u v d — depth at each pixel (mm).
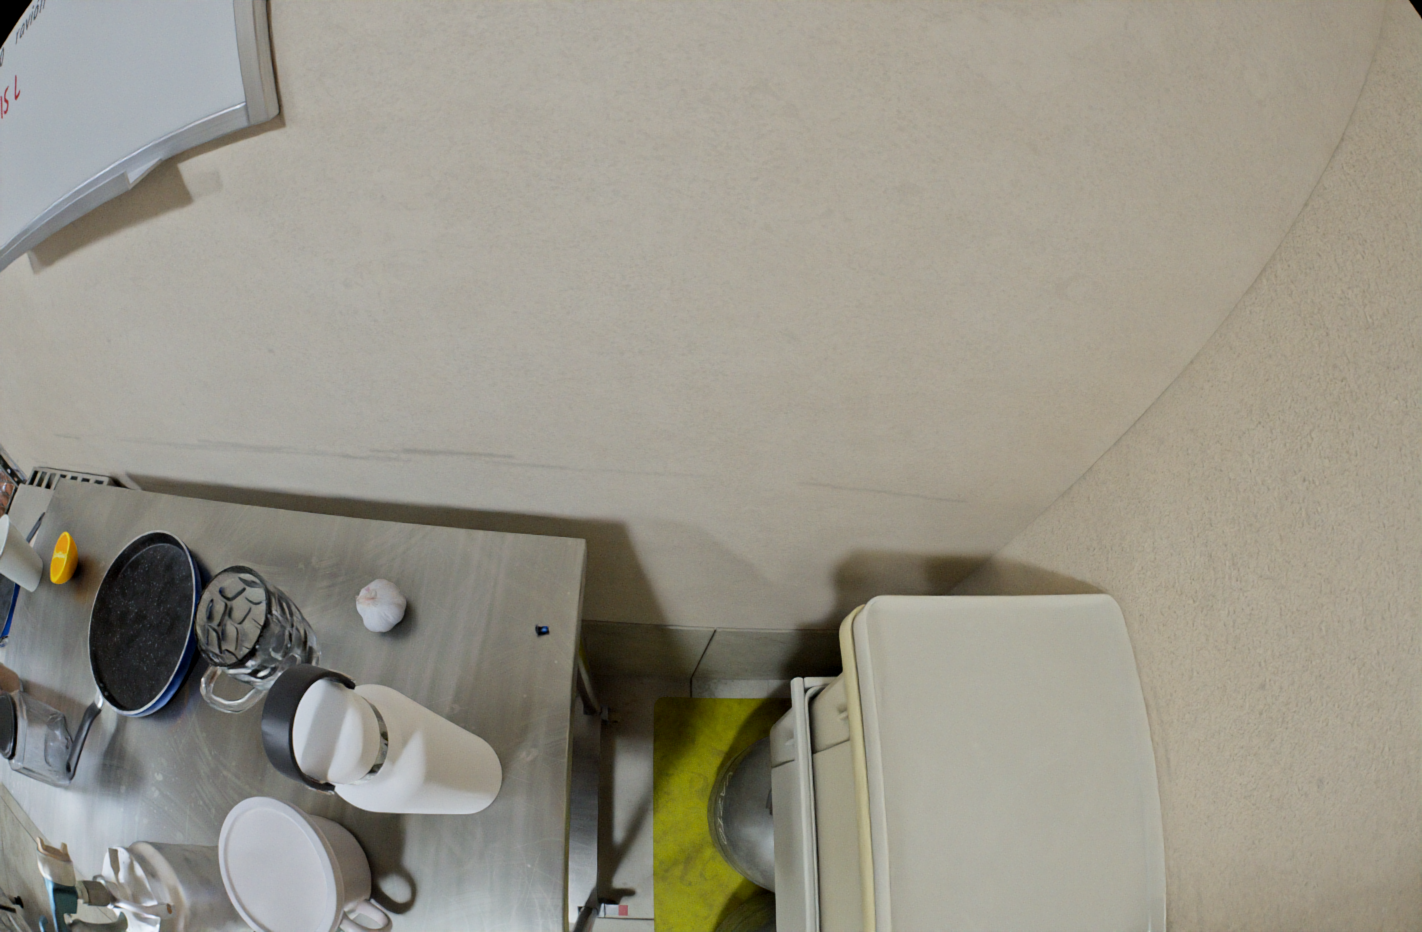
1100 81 215
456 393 475
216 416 457
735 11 215
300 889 221
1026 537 735
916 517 696
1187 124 216
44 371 287
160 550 386
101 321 283
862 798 408
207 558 411
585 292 390
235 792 300
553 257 360
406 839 335
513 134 273
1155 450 489
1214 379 394
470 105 250
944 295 393
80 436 425
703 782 1232
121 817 213
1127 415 509
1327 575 242
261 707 355
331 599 433
